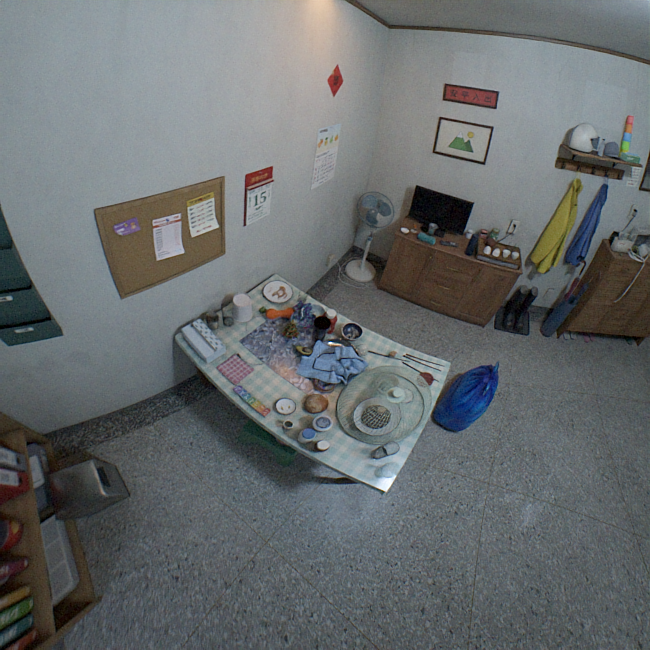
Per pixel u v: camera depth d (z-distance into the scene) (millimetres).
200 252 955
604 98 1061
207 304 1023
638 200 688
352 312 1754
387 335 1469
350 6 1662
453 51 1953
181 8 772
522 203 1541
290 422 458
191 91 858
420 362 727
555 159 1372
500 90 1703
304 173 1524
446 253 1619
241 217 1146
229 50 960
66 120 537
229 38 950
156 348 770
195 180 918
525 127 1564
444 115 2029
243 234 1173
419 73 2166
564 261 1156
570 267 1092
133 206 711
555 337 792
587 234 975
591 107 1154
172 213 835
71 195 552
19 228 404
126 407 528
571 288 905
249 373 709
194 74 857
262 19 1067
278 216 1384
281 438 390
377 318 1667
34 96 457
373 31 2034
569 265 1106
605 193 949
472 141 1859
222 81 958
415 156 2206
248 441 496
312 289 2001
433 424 552
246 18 998
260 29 1068
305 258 1755
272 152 1257
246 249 1206
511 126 1645
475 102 1840
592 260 922
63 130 532
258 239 1273
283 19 1169
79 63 550
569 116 1299
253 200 1178
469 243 1550
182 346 791
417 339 1378
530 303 1191
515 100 1621
